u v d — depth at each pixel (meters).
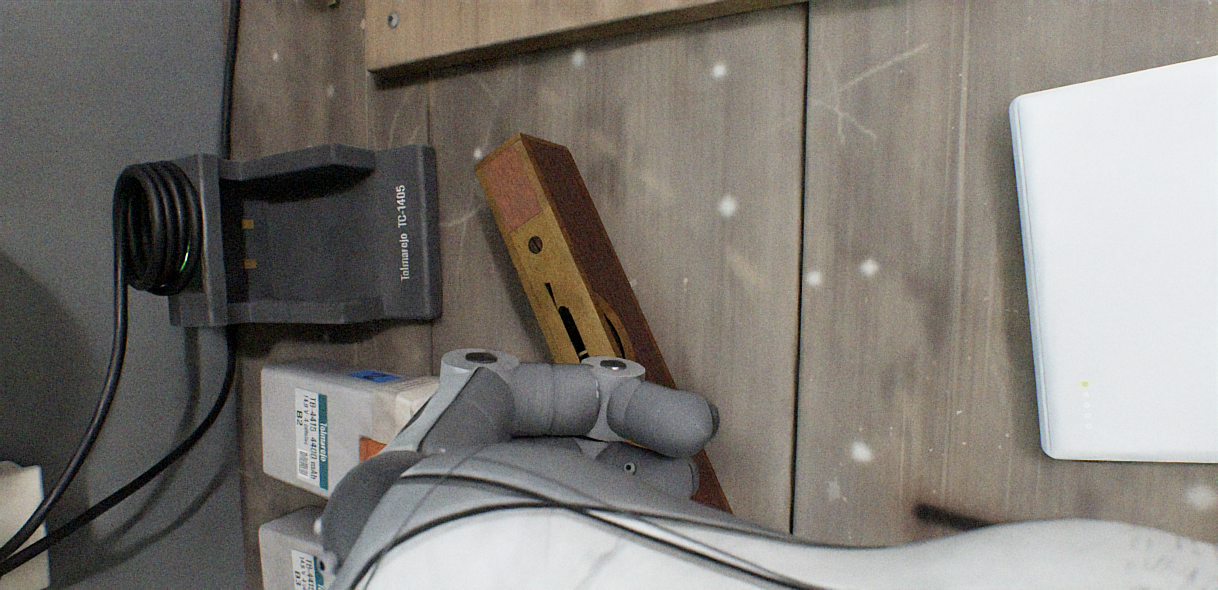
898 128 0.228
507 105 0.314
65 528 0.288
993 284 0.217
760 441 0.262
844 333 0.243
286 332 0.417
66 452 0.369
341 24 0.371
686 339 0.275
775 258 0.254
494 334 0.328
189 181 0.326
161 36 0.407
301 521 0.377
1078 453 0.196
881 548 0.054
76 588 0.375
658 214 0.278
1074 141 0.191
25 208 0.347
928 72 0.222
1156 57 0.191
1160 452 0.186
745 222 0.259
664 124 0.274
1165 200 0.181
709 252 0.267
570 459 0.065
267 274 0.390
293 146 0.401
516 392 0.119
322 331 0.398
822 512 0.251
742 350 0.263
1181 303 0.181
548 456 0.065
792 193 0.249
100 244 0.381
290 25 0.395
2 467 0.331
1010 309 0.215
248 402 0.445
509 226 0.265
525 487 0.060
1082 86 0.191
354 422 0.318
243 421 0.450
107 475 0.389
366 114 0.365
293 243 0.381
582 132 0.294
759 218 0.256
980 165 0.216
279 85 0.404
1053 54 0.204
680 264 0.274
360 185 0.348
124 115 0.390
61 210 0.362
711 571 0.050
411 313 0.335
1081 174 0.191
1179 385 0.182
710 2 0.243
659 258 0.279
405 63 0.324
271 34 0.405
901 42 0.226
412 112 0.347
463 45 0.303
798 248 0.251
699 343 0.272
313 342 0.403
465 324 0.337
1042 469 0.213
